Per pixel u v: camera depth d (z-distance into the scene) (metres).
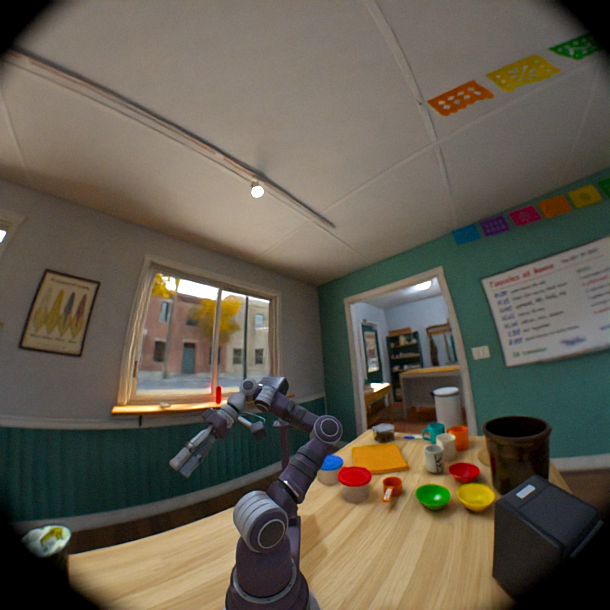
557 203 1.052
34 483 0.424
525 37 0.338
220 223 1.700
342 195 1.485
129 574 0.132
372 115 0.877
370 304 4.746
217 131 0.914
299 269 2.724
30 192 0.803
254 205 1.535
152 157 0.971
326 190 1.432
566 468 0.646
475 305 1.624
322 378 2.755
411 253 2.280
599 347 0.717
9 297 0.645
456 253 1.868
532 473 0.242
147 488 0.901
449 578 0.140
